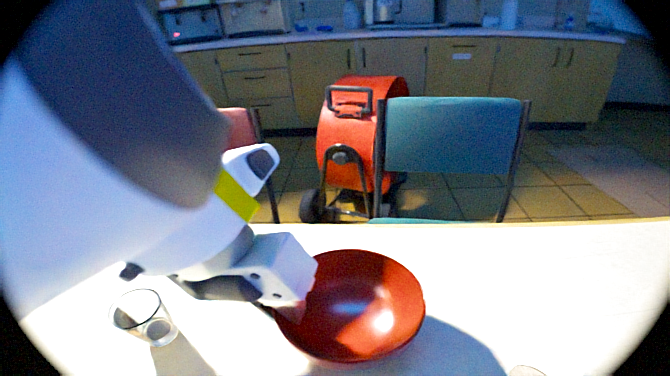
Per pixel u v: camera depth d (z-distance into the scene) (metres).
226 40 2.058
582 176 1.726
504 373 0.227
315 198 1.406
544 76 2.027
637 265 0.309
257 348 0.264
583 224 0.383
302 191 1.765
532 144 2.162
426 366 0.240
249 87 2.188
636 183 1.619
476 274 0.326
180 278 0.215
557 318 0.267
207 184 0.076
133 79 0.051
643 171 1.731
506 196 0.796
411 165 0.799
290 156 2.196
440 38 1.914
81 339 0.267
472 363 0.239
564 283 0.303
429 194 1.666
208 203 0.154
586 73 1.984
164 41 0.078
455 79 2.087
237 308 0.304
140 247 0.070
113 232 0.056
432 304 0.296
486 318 0.277
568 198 1.551
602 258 0.327
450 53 1.973
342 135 1.174
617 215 1.392
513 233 0.379
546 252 0.345
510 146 0.731
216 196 0.158
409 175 1.861
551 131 2.364
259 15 2.230
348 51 1.964
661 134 2.251
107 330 0.279
